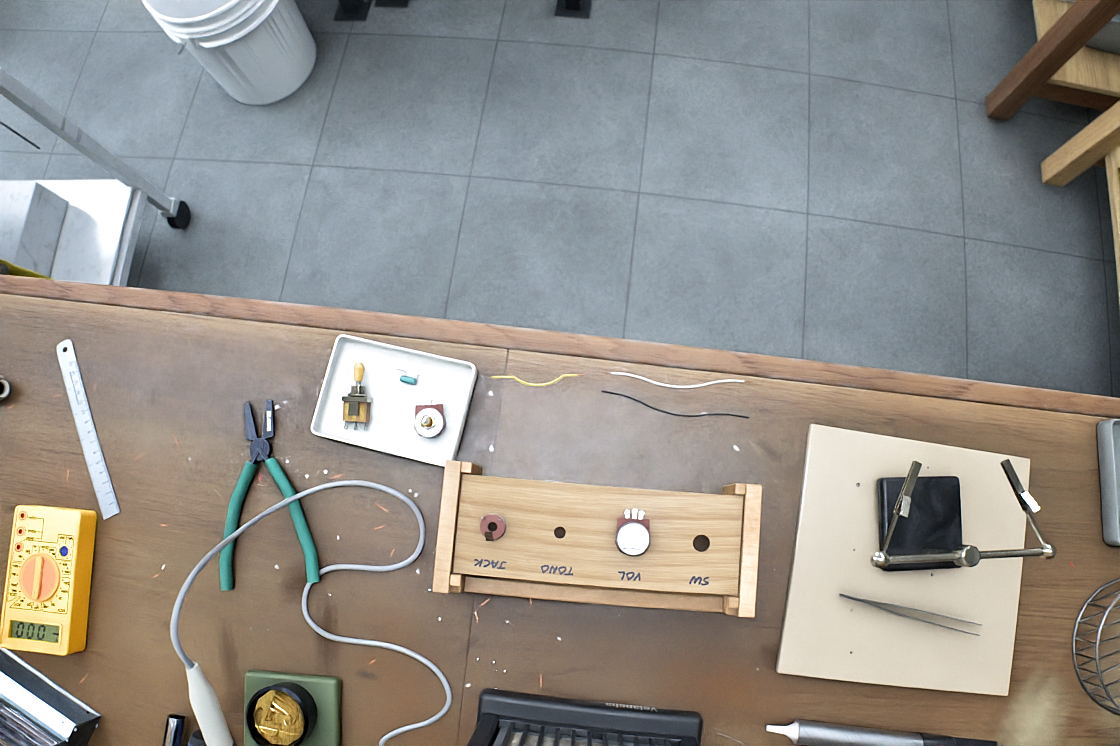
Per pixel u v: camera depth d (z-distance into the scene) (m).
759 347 1.478
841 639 0.499
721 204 1.546
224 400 0.543
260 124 1.594
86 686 0.493
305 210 1.545
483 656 0.504
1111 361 1.473
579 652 0.505
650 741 0.455
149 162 1.577
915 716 0.492
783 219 1.540
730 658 0.503
